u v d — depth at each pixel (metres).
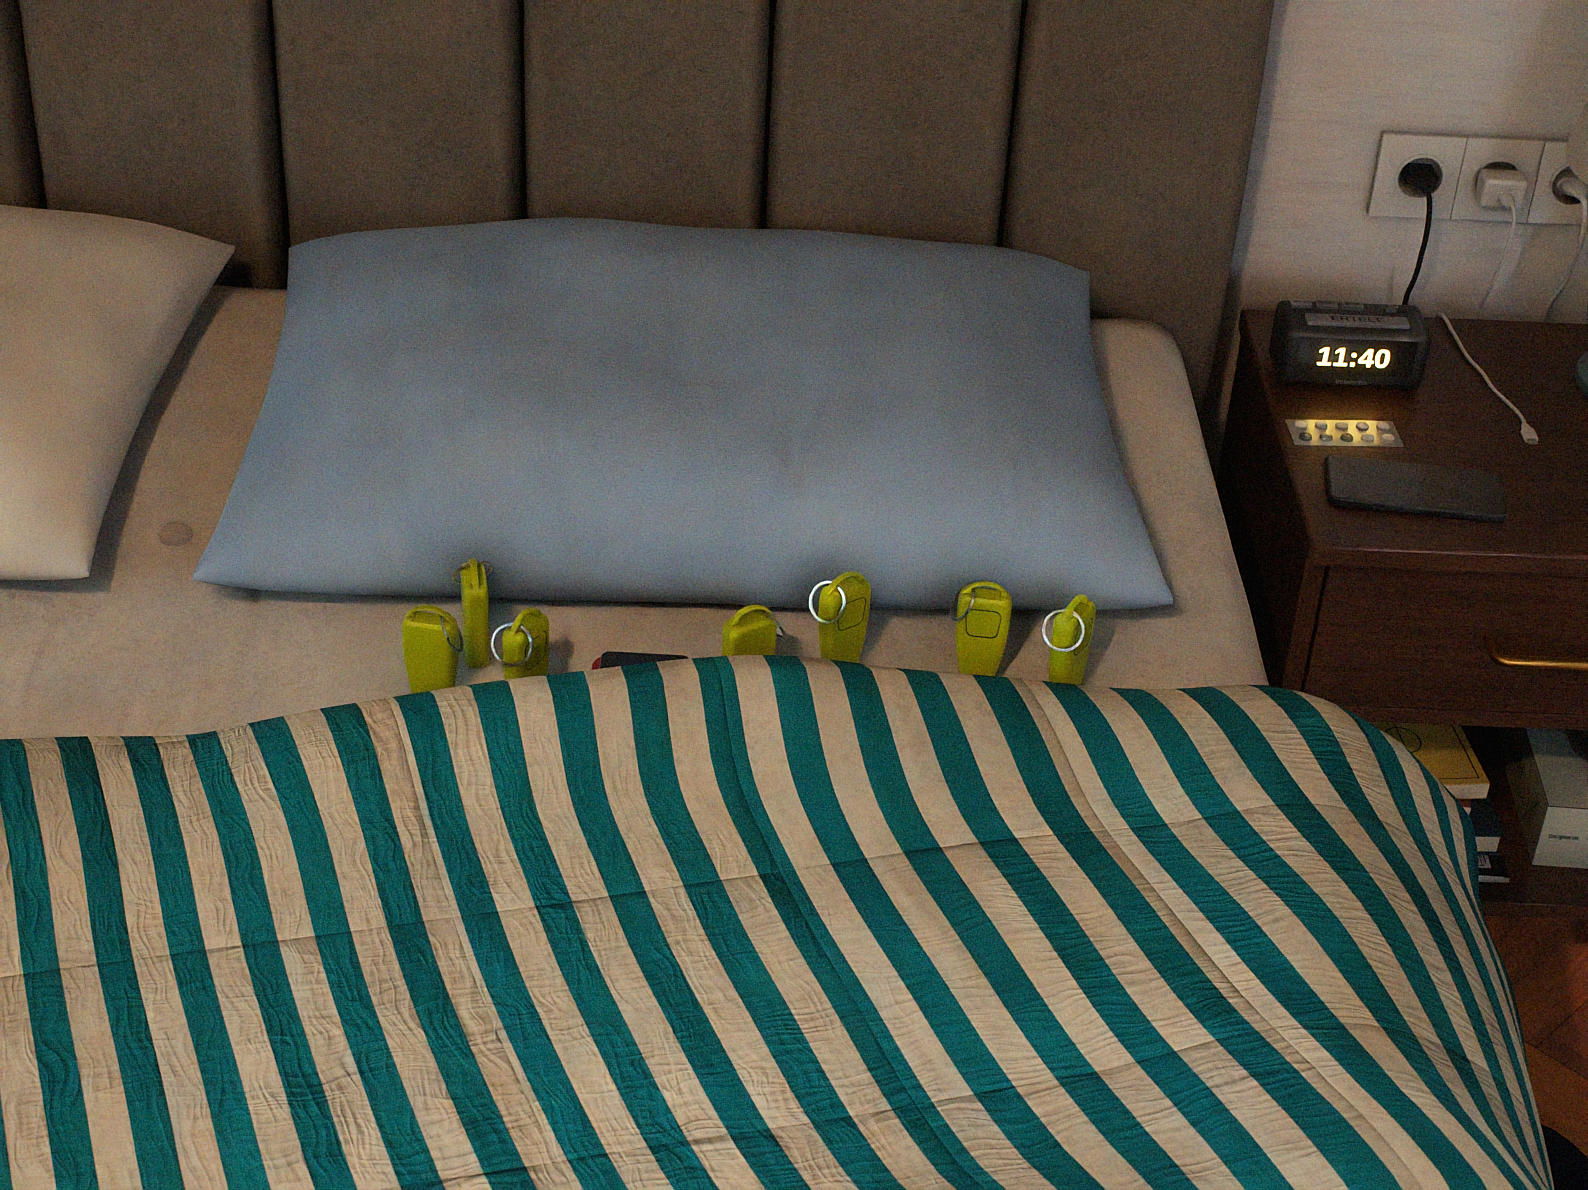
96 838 1.559
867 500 1.833
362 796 1.590
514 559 1.820
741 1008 1.466
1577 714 2.185
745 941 1.512
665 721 1.645
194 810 1.582
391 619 1.862
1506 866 2.346
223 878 1.537
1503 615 2.122
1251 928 1.523
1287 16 2.250
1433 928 1.582
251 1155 1.358
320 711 1.645
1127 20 2.159
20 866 1.536
